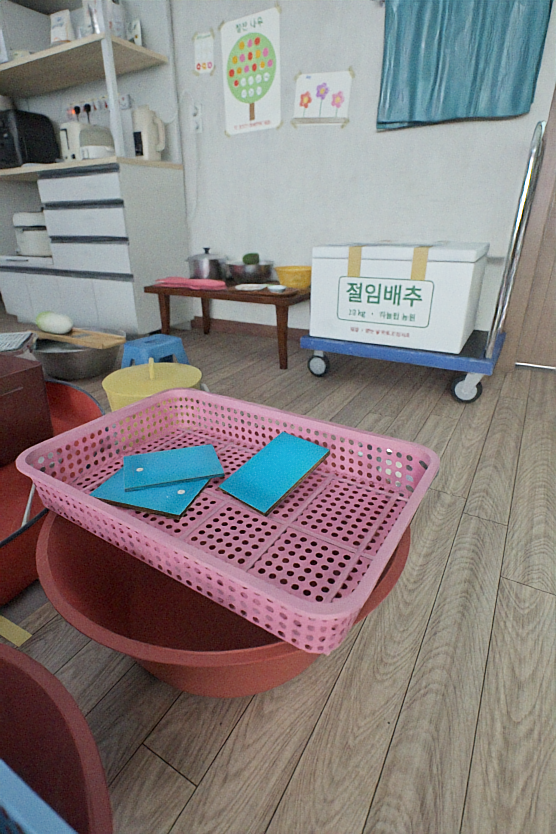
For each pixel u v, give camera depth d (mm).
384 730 569
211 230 2360
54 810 387
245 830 479
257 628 707
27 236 2523
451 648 675
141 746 557
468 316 1518
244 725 578
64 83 2375
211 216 2329
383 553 460
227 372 1891
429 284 1466
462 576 808
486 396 1593
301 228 2094
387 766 532
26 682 433
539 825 479
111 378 1060
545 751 544
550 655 661
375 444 707
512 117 1548
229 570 442
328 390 1676
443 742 555
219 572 445
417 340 1550
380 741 558
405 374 1827
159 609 745
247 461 749
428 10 1499
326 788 513
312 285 1678
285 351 1889
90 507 551
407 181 1790
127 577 777
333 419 1438
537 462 1169
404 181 1795
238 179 2175
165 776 527
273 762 538
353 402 1564
